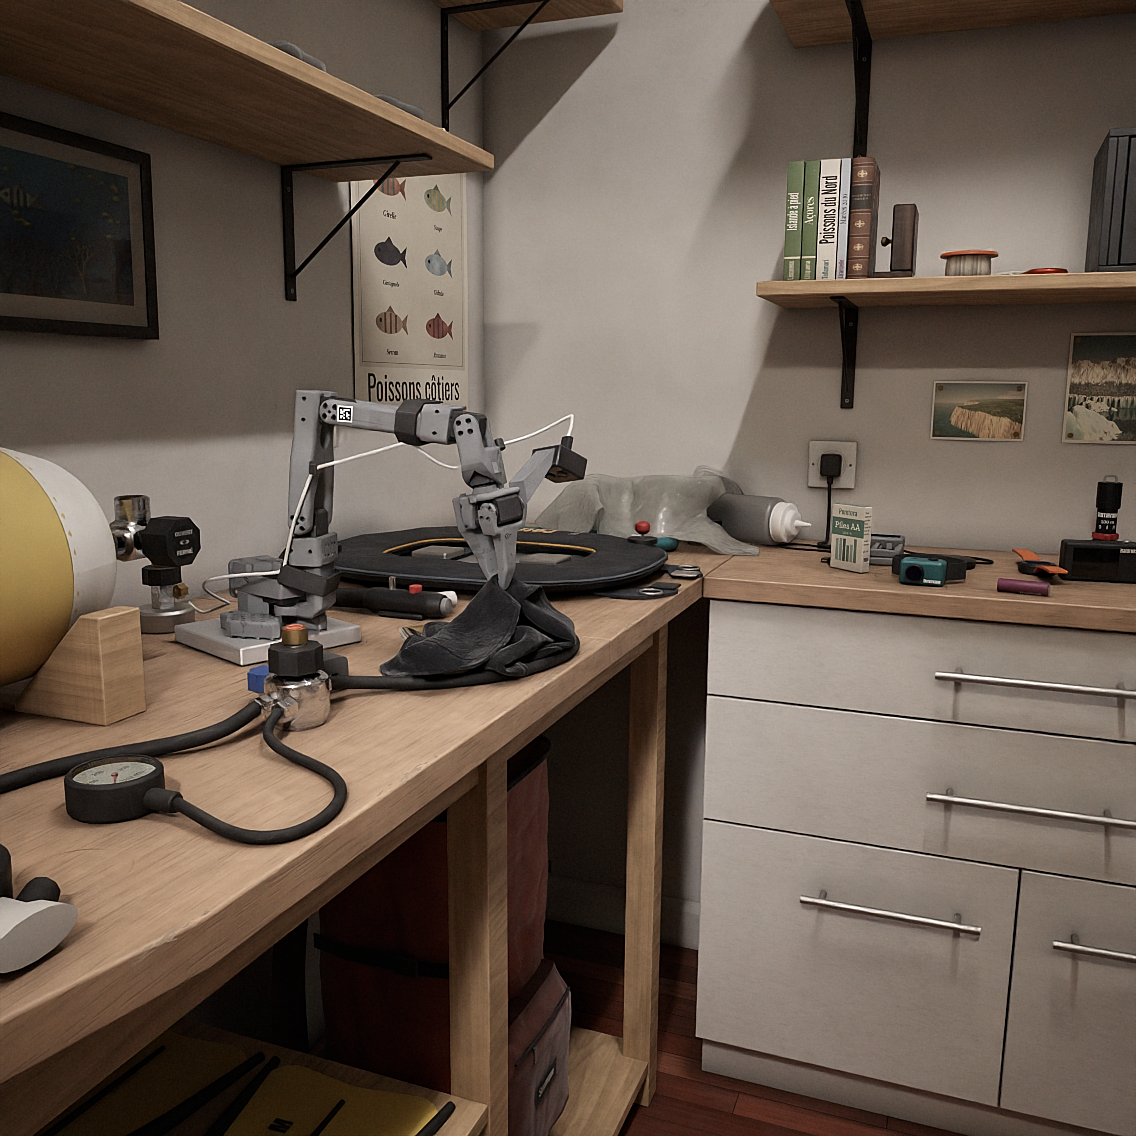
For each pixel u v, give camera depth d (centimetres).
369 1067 122.6
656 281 192.6
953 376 176.4
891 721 145.9
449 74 186.5
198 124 121.1
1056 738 138.2
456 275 193.6
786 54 178.1
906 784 146.5
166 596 115.0
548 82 194.1
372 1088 105.2
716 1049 170.8
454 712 87.1
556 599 134.0
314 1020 166.6
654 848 156.0
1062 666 136.5
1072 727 137.3
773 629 150.0
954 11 159.1
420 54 176.6
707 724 156.1
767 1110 162.9
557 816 218.2
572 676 102.3
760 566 160.2
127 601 122.8
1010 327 172.0
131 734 80.8
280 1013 129.8
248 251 138.7
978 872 144.8
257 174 139.3
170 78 103.0
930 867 147.1
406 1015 119.2
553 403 203.9
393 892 117.1
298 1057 110.0
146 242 118.6
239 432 139.6
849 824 150.5
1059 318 169.2
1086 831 138.7
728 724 154.8
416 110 127.1
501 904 102.2
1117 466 169.5
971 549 179.2
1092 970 141.2
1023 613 135.9
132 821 64.7
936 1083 151.8
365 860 79.3
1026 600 135.7
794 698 150.5
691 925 209.3
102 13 84.9
